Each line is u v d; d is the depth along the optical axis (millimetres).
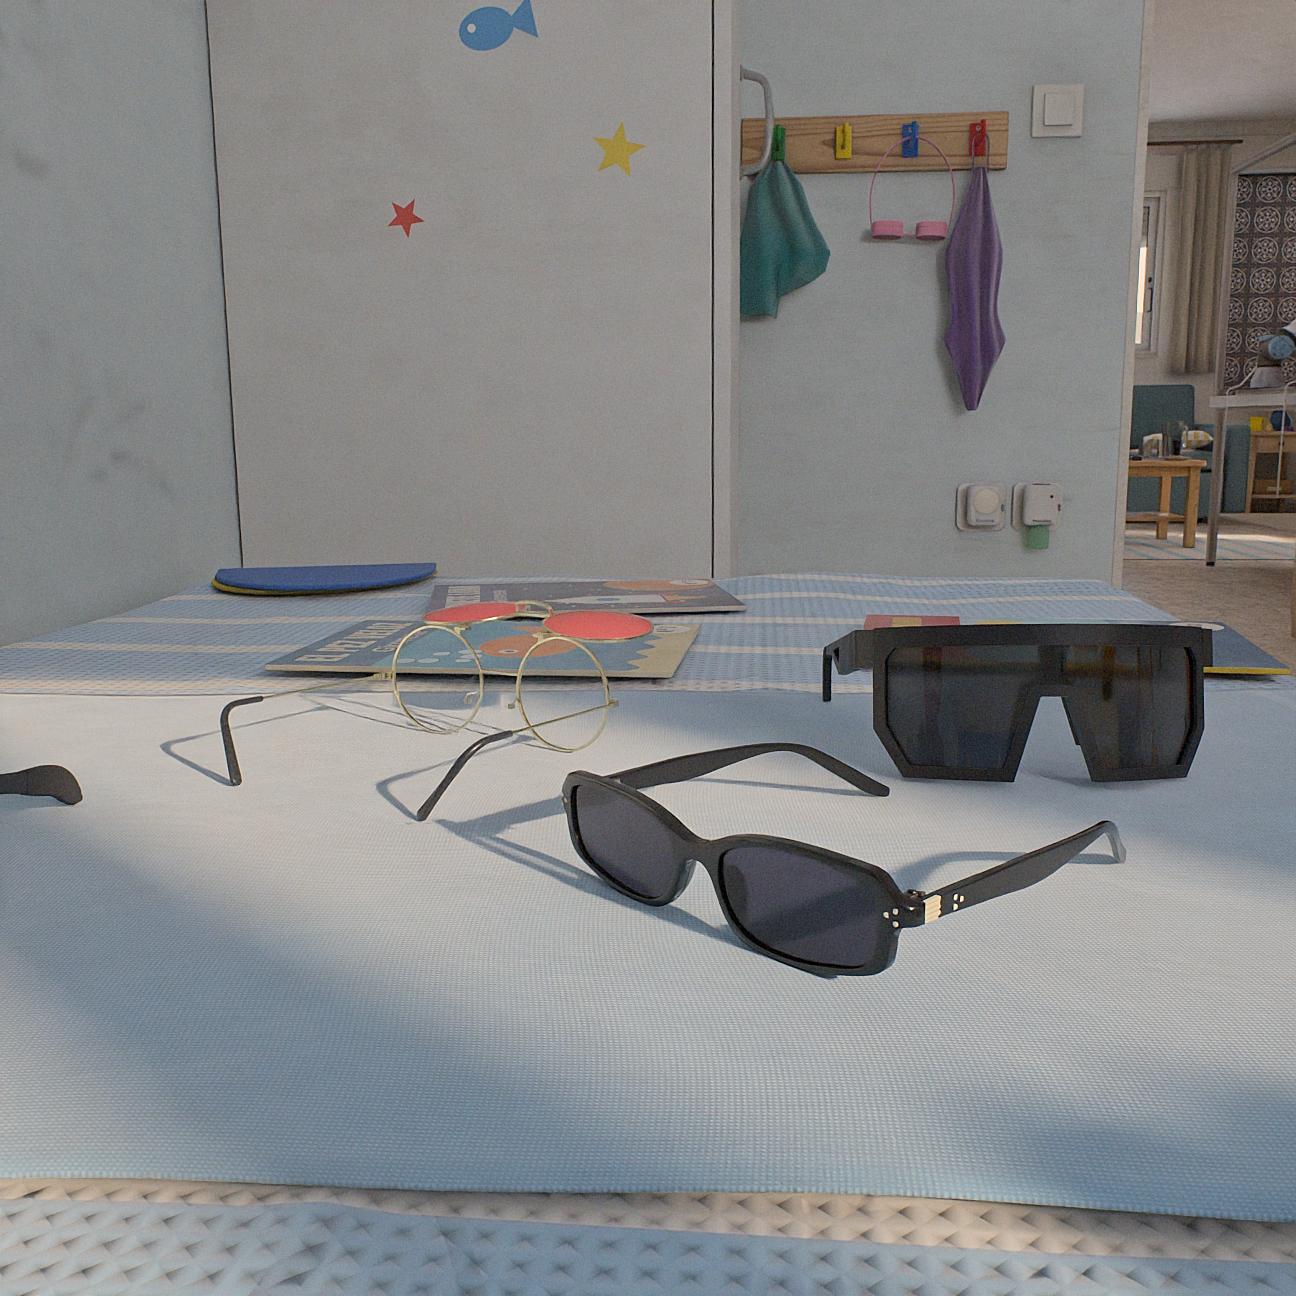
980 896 329
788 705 646
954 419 2237
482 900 388
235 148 1327
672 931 364
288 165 1326
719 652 826
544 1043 298
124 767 542
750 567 2312
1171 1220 241
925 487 2262
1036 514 2203
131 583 1164
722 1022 308
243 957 348
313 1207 240
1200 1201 236
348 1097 274
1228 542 6709
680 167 1295
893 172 2173
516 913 378
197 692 721
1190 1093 273
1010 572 2277
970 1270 227
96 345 1100
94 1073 285
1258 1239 235
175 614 1024
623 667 736
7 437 970
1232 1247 233
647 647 800
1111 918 371
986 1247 233
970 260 2113
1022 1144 255
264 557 1402
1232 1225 239
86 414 1084
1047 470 2240
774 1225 239
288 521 1393
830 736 585
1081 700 494
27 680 765
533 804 485
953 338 2159
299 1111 269
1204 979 330
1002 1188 240
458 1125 263
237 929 368
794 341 2236
